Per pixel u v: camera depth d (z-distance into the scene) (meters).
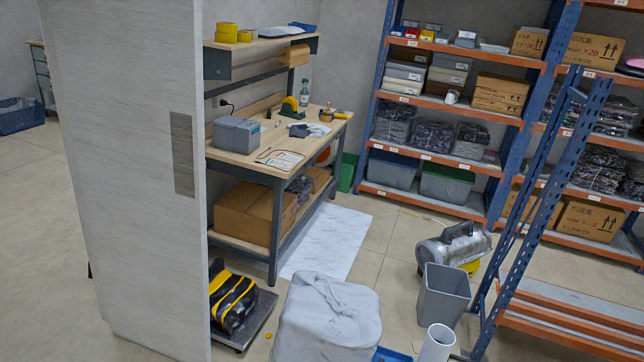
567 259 2.900
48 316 1.877
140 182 1.332
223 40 1.780
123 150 1.294
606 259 2.964
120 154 1.306
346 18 3.321
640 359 1.634
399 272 2.528
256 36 2.004
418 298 2.233
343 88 3.591
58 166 3.247
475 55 2.629
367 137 3.187
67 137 1.430
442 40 2.698
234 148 2.011
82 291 2.051
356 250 2.690
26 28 3.953
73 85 1.243
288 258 2.521
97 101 1.239
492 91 2.752
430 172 3.189
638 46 2.685
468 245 2.346
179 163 1.236
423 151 3.095
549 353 2.050
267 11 2.481
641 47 2.681
